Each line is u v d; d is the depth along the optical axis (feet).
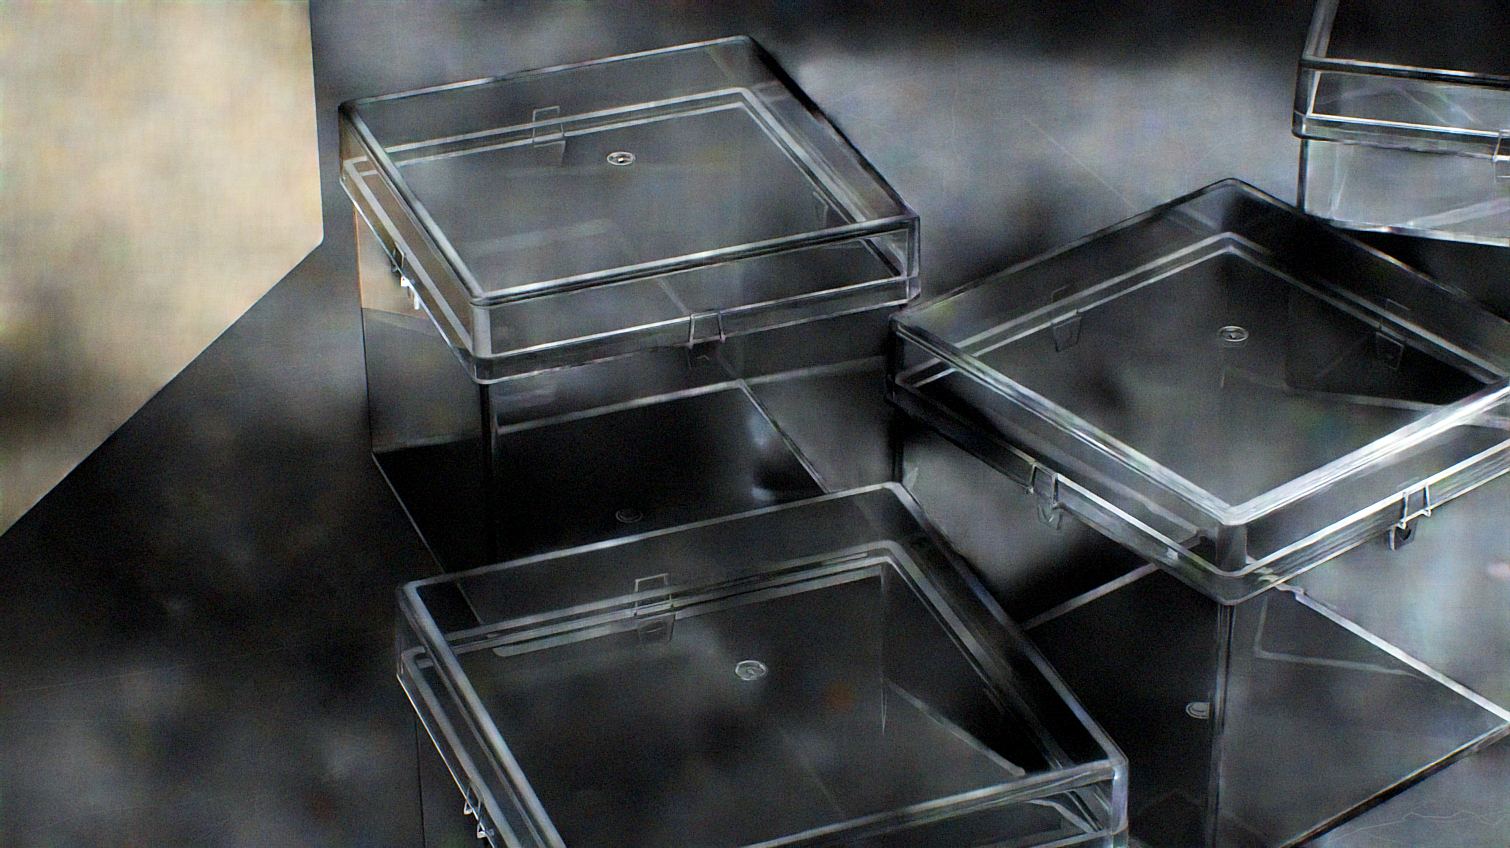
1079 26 3.662
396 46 3.622
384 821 2.593
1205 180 3.392
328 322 3.174
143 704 2.709
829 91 3.542
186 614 2.806
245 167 3.130
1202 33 3.649
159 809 2.604
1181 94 3.538
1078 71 3.579
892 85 3.553
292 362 3.118
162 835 2.580
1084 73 3.575
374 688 2.726
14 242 2.822
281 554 2.874
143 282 3.012
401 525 2.909
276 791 2.622
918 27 3.660
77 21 2.842
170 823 2.591
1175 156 3.432
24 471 2.901
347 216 3.332
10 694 2.719
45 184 2.846
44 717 2.695
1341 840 2.577
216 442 3.011
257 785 2.628
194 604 2.817
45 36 2.805
